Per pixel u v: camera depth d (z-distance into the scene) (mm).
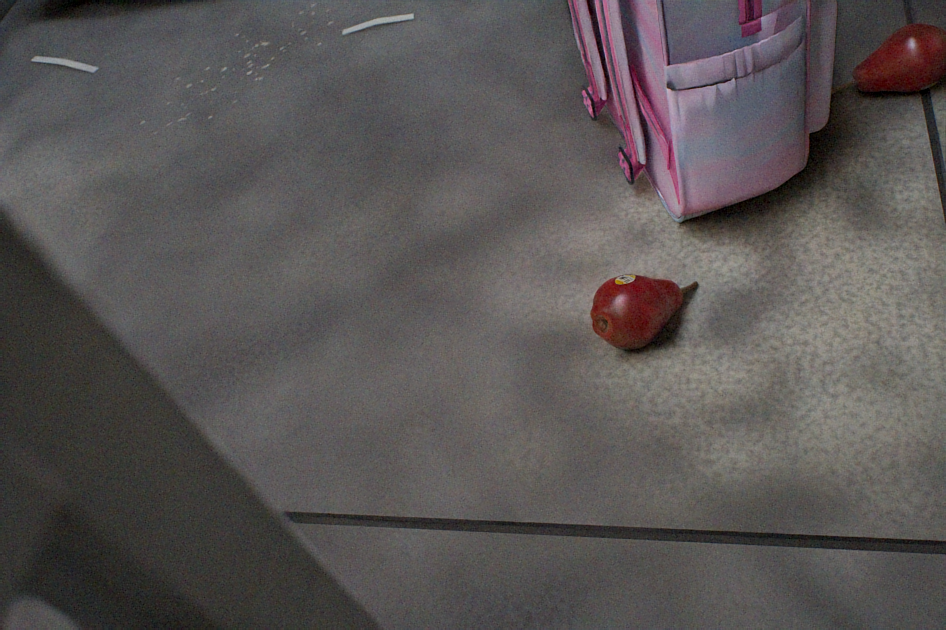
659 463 814
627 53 916
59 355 161
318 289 1048
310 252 1090
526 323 947
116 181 1271
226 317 1056
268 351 1008
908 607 693
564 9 1272
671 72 804
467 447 871
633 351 894
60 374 161
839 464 774
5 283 150
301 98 1289
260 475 908
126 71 1446
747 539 759
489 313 967
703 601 731
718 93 816
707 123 838
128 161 1293
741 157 864
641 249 972
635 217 1002
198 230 1164
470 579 789
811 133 1017
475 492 840
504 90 1192
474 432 880
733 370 855
